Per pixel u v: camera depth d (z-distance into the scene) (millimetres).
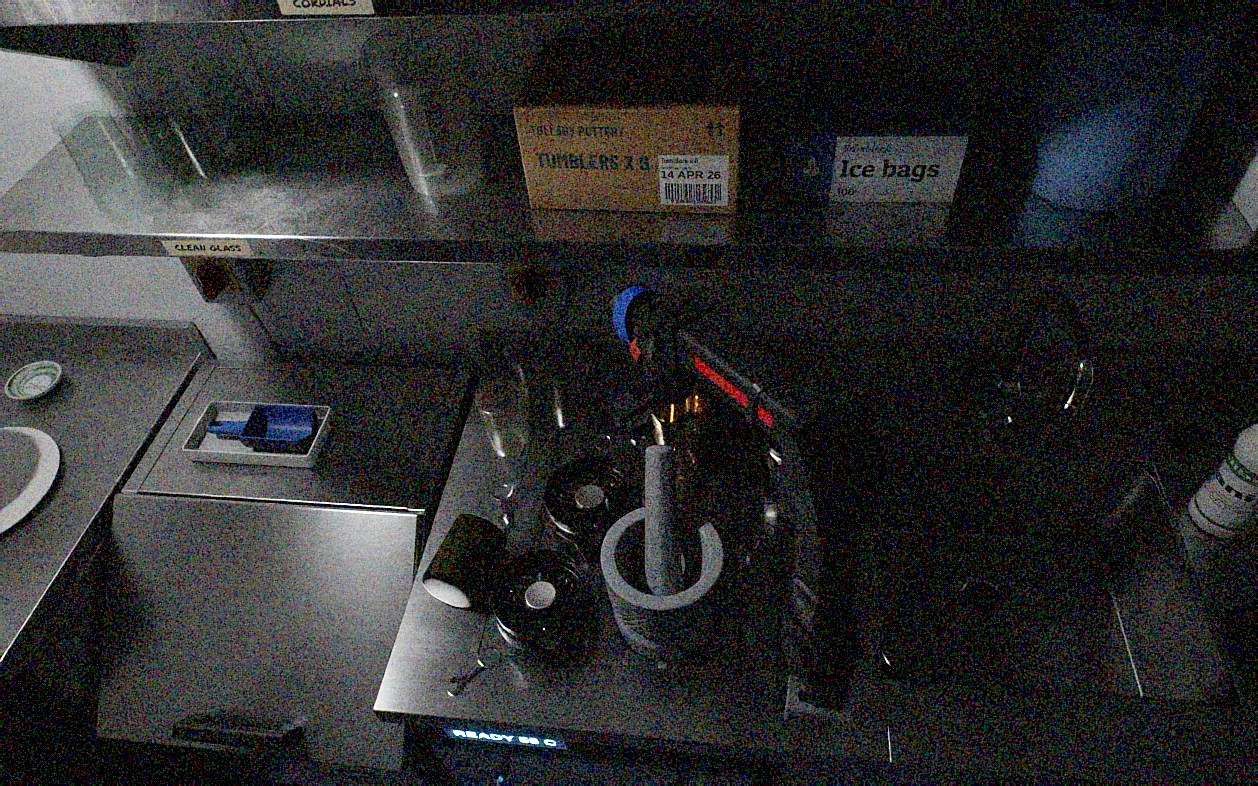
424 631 1130
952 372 1347
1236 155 875
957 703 1009
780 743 994
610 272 1311
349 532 1261
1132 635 1246
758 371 787
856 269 904
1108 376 1312
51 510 1323
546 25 1032
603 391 1403
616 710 1037
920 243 875
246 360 1586
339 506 1291
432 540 1229
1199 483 1189
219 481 1337
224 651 1279
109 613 1310
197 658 1285
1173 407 1284
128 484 1347
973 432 1283
